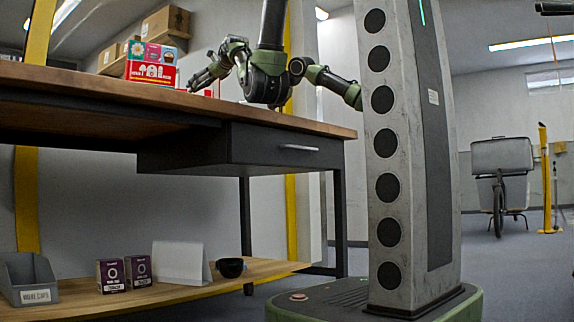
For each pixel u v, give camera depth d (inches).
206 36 130.17
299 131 57.78
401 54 30.80
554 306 49.45
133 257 47.26
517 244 115.59
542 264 80.30
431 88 33.51
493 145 145.94
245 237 78.69
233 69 120.36
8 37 154.05
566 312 45.37
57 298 36.11
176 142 52.96
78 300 38.58
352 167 150.24
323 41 161.26
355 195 148.77
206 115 44.12
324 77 49.61
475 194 283.23
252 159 48.77
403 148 30.42
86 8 144.36
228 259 58.71
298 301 36.94
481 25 197.36
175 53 46.79
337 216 65.89
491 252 107.89
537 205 250.90
